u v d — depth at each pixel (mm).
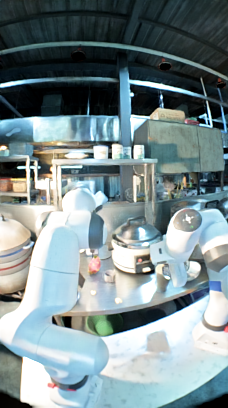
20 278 585
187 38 1598
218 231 273
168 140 1389
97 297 540
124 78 1819
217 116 4229
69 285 215
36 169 1377
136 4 978
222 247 237
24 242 699
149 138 1352
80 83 3028
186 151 1422
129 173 1748
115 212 1211
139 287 613
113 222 1202
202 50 1782
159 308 841
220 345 162
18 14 977
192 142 1445
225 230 268
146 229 822
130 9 1146
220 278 295
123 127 1770
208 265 247
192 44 1725
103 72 2690
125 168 1743
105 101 3857
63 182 1367
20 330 118
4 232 628
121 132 1762
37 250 243
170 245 324
